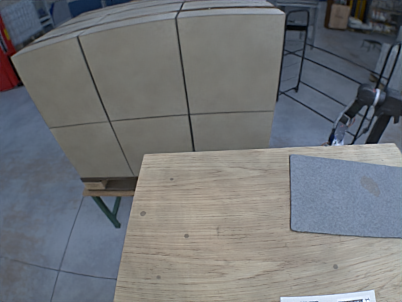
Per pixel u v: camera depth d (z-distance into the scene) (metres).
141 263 0.314
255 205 0.370
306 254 0.300
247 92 0.927
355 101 1.078
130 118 1.037
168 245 0.333
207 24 0.726
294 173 0.404
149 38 0.763
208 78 0.887
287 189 0.385
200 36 0.759
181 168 0.442
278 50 0.783
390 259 0.266
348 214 0.331
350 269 0.271
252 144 1.147
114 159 1.250
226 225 0.350
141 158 1.239
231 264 0.304
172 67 0.852
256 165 0.431
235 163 0.439
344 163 0.407
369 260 0.273
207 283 0.288
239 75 0.872
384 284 0.242
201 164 0.445
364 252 0.284
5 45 4.429
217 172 0.427
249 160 0.441
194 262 0.311
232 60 0.826
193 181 0.417
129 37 0.757
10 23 4.027
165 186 0.414
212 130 1.084
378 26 5.494
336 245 0.301
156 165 0.453
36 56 0.780
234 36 0.755
